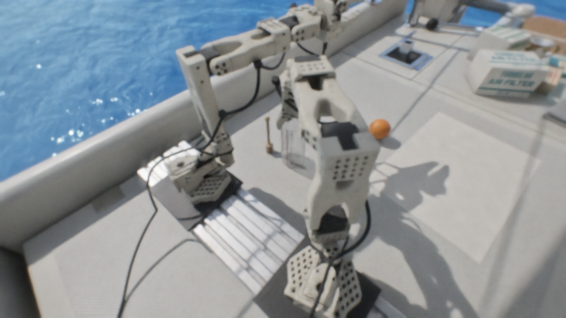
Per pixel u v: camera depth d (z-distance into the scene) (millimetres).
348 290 347
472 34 958
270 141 591
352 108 255
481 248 439
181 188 488
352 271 366
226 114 369
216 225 442
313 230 322
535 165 549
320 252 317
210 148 453
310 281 307
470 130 625
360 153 206
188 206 462
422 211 488
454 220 474
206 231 435
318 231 317
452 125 639
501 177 532
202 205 462
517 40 722
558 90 717
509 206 488
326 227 301
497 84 684
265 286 370
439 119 655
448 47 902
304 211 292
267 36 382
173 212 455
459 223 470
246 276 386
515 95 698
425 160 569
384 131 578
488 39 765
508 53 694
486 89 701
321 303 292
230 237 427
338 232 314
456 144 597
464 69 803
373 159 214
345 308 333
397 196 512
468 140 604
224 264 424
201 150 434
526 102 688
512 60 670
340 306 335
